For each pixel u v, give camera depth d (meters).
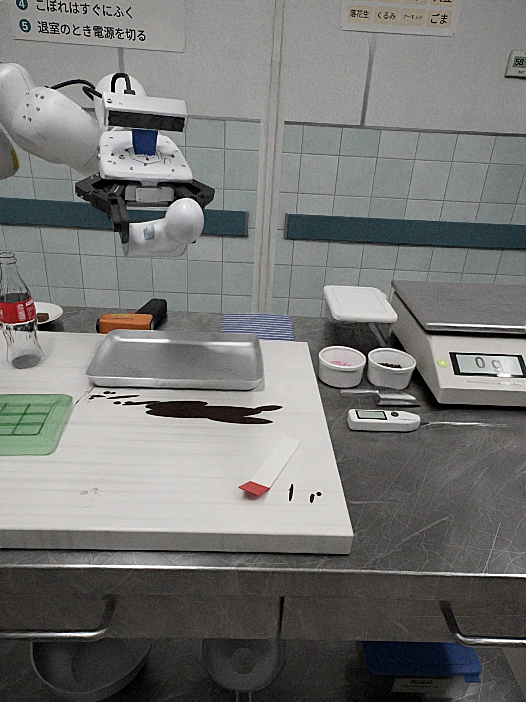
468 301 0.933
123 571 0.498
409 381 0.847
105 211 0.549
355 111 1.910
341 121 1.924
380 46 1.820
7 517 0.508
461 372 0.793
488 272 2.203
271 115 1.893
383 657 0.996
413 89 1.883
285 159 1.977
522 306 0.924
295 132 1.935
